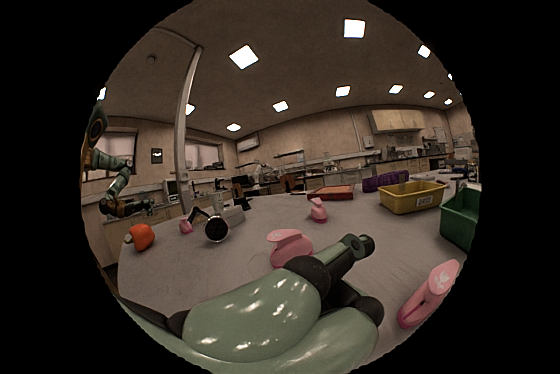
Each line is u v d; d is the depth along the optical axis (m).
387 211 0.197
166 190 1.353
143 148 1.076
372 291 0.057
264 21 0.380
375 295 0.050
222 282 0.105
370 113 2.056
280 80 1.454
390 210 0.195
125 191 0.720
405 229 0.113
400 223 0.135
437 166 1.138
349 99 2.038
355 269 0.095
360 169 2.116
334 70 1.190
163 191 1.485
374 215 0.205
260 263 0.147
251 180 3.835
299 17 0.332
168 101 1.029
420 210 0.130
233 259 0.159
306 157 3.077
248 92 1.627
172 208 1.254
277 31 0.539
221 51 0.665
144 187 1.087
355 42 0.534
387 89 1.322
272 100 2.024
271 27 0.475
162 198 1.446
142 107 0.731
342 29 0.391
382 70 0.864
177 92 0.975
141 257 0.102
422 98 0.956
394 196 0.165
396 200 0.162
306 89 1.751
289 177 2.290
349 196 0.363
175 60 0.459
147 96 0.639
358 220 0.211
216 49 0.608
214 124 2.394
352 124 2.470
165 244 0.188
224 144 3.340
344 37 0.511
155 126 1.257
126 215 0.134
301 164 3.096
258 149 3.591
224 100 1.659
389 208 0.196
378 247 0.113
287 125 3.142
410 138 1.775
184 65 0.611
